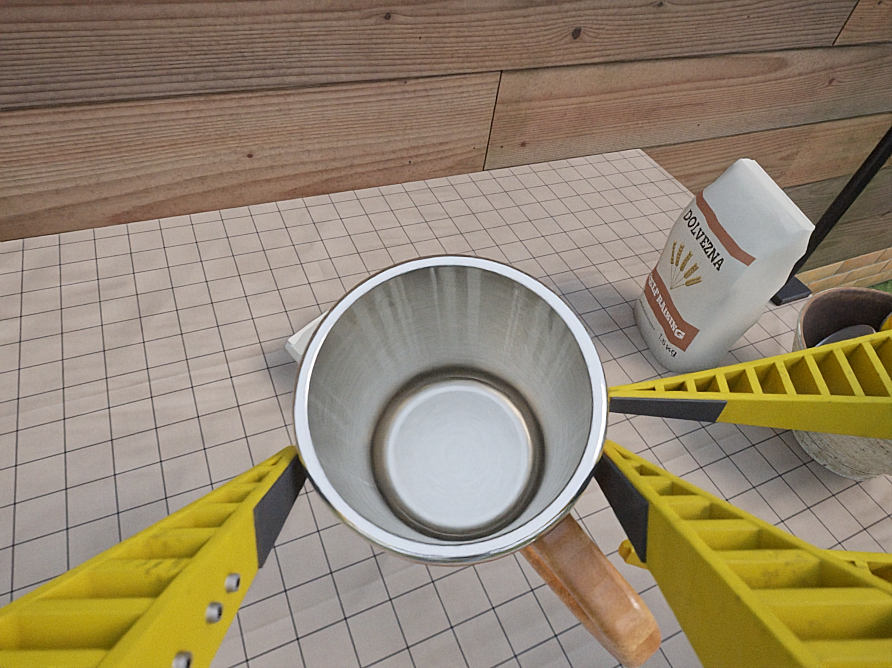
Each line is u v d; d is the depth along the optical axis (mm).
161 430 510
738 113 1099
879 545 518
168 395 535
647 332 652
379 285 148
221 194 769
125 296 611
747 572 87
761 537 98
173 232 689
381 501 207
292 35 659
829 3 983
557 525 132
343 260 692
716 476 547
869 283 2154
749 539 98
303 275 666
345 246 710
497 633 430
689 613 93
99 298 605
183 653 80
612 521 503
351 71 718
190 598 84
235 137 722
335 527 469
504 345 194
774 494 541
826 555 88
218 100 681
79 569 89
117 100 636
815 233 685
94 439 496
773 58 1030
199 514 111
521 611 442
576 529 133
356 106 759
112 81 617
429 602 439
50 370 538
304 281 660
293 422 137
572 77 875
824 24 1015
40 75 586
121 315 593
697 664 432
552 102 893
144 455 492
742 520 101
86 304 597
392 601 436
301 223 730
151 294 618
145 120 663
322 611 425
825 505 540
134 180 707
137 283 626
